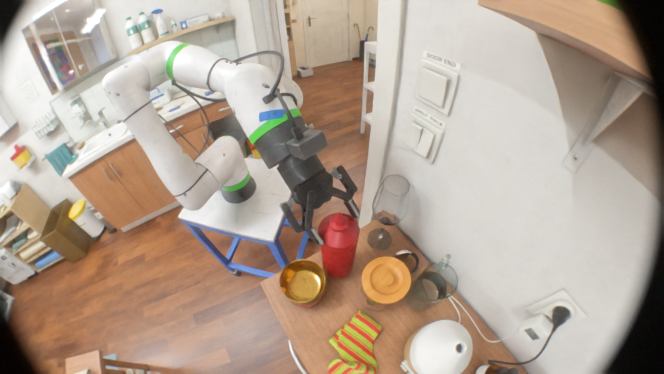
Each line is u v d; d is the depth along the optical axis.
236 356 0.932
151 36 1.085
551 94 0.164
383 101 0.456
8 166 0.706
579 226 0.166
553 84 0.156
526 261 0.264
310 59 4.042
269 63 1.214
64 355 0.606
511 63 0.197
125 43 1.050
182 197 0.592
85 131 1.180
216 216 0.807
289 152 0.342
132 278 1.227
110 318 0.956
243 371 0.869
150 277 1.254
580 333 0.149
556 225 0.203
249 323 1.086
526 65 0.179
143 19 0.966
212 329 1.040
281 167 0.366
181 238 1.518
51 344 0.612
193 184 0.599
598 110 0.111
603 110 0.105
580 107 0.133
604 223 0.128
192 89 1.544
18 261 0.800
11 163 0.725
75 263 1.227
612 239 0.116
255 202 0.851
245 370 0.874
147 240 1.491
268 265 1.369
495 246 0.328
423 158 0.438
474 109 0.285
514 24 0.165
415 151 0.443
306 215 0.377
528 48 0.165
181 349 0.916
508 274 0.307
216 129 1.983
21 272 0.832
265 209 0.824
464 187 0.364
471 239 0.383
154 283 1.224
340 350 0.377
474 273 0.397
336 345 0.388
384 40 0.367
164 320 1.037
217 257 1.080
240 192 0.841
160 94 1.324
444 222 0.446
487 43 0.214
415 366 0.291
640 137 0.070
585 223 0.156
